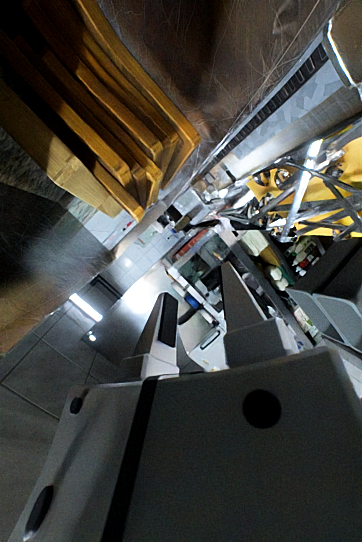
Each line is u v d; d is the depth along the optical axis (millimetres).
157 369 76
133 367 75
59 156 153
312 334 1864
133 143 200
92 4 148
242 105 129
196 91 150
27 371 1210
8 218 259
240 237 1380
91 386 60
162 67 151
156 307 100
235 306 66
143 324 2136
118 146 191
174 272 1399
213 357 1692
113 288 3487
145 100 190
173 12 107
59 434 53
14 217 278
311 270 1119
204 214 1418
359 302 680
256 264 1931
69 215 603
